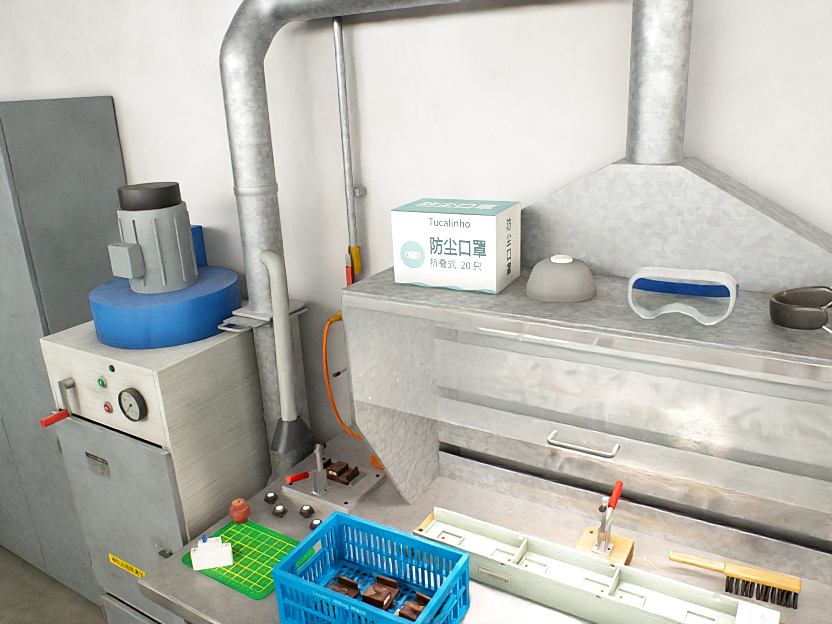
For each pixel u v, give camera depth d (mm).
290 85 1680
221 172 1902
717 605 1132
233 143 1499
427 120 1508
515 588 1242
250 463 1763
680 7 1054
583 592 1162
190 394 1554
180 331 1602
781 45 1110
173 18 1819
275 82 1702
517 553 1267
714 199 1083
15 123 1807
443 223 1142
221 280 1745
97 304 1599
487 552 1316
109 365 1557
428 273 1187
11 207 1844
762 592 1190
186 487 1580
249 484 1770
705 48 1173
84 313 2070
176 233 1644
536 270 1108
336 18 1494
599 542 1297
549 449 1453
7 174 1810
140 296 1638
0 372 2204
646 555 1331
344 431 1882
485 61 1394
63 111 1921
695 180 1089
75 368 1647
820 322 882
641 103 1118
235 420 1694
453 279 1168
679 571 1281
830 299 957
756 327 938
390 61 1511
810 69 1099
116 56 1988
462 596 1197
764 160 1179
